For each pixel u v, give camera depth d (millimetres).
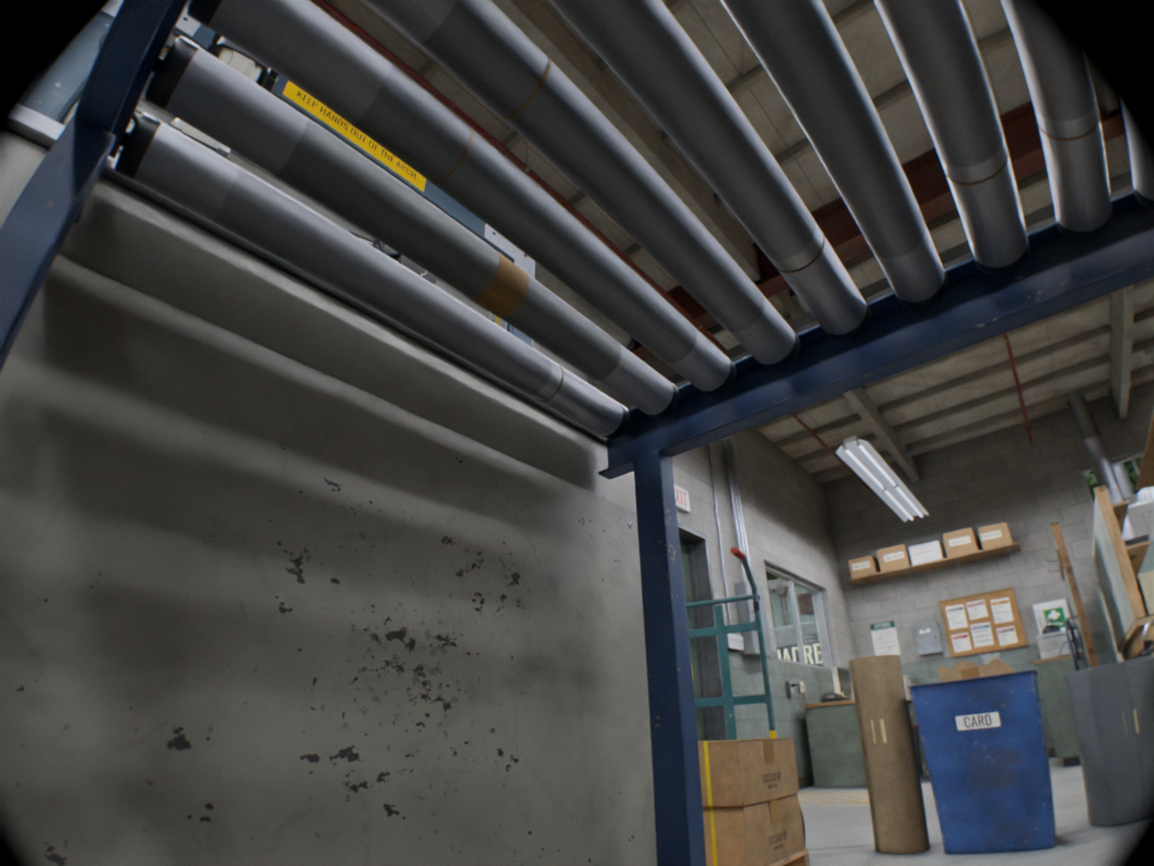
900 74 2982
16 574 304
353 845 410
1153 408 5615
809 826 2887
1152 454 1300
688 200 3467
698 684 4521
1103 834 1665
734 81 3084
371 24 2760
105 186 402
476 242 489
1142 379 5682
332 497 484
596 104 2901
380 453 533
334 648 448
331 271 482
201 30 807
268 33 302
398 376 579
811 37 312
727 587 5024
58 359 351
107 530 351
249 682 392
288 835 378
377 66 342
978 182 397
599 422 722
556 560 673
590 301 527
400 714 473
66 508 335
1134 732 1783
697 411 716
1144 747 1742
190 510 395
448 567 554
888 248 464
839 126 363
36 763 283
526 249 468
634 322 549
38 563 315
